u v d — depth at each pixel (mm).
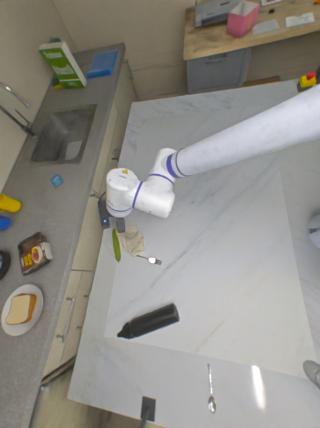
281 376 658
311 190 881
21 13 1241
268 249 819
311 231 810
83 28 1626
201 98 1274
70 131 1434
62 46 1117
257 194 927
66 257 829
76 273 936
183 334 760
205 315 771
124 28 1599
